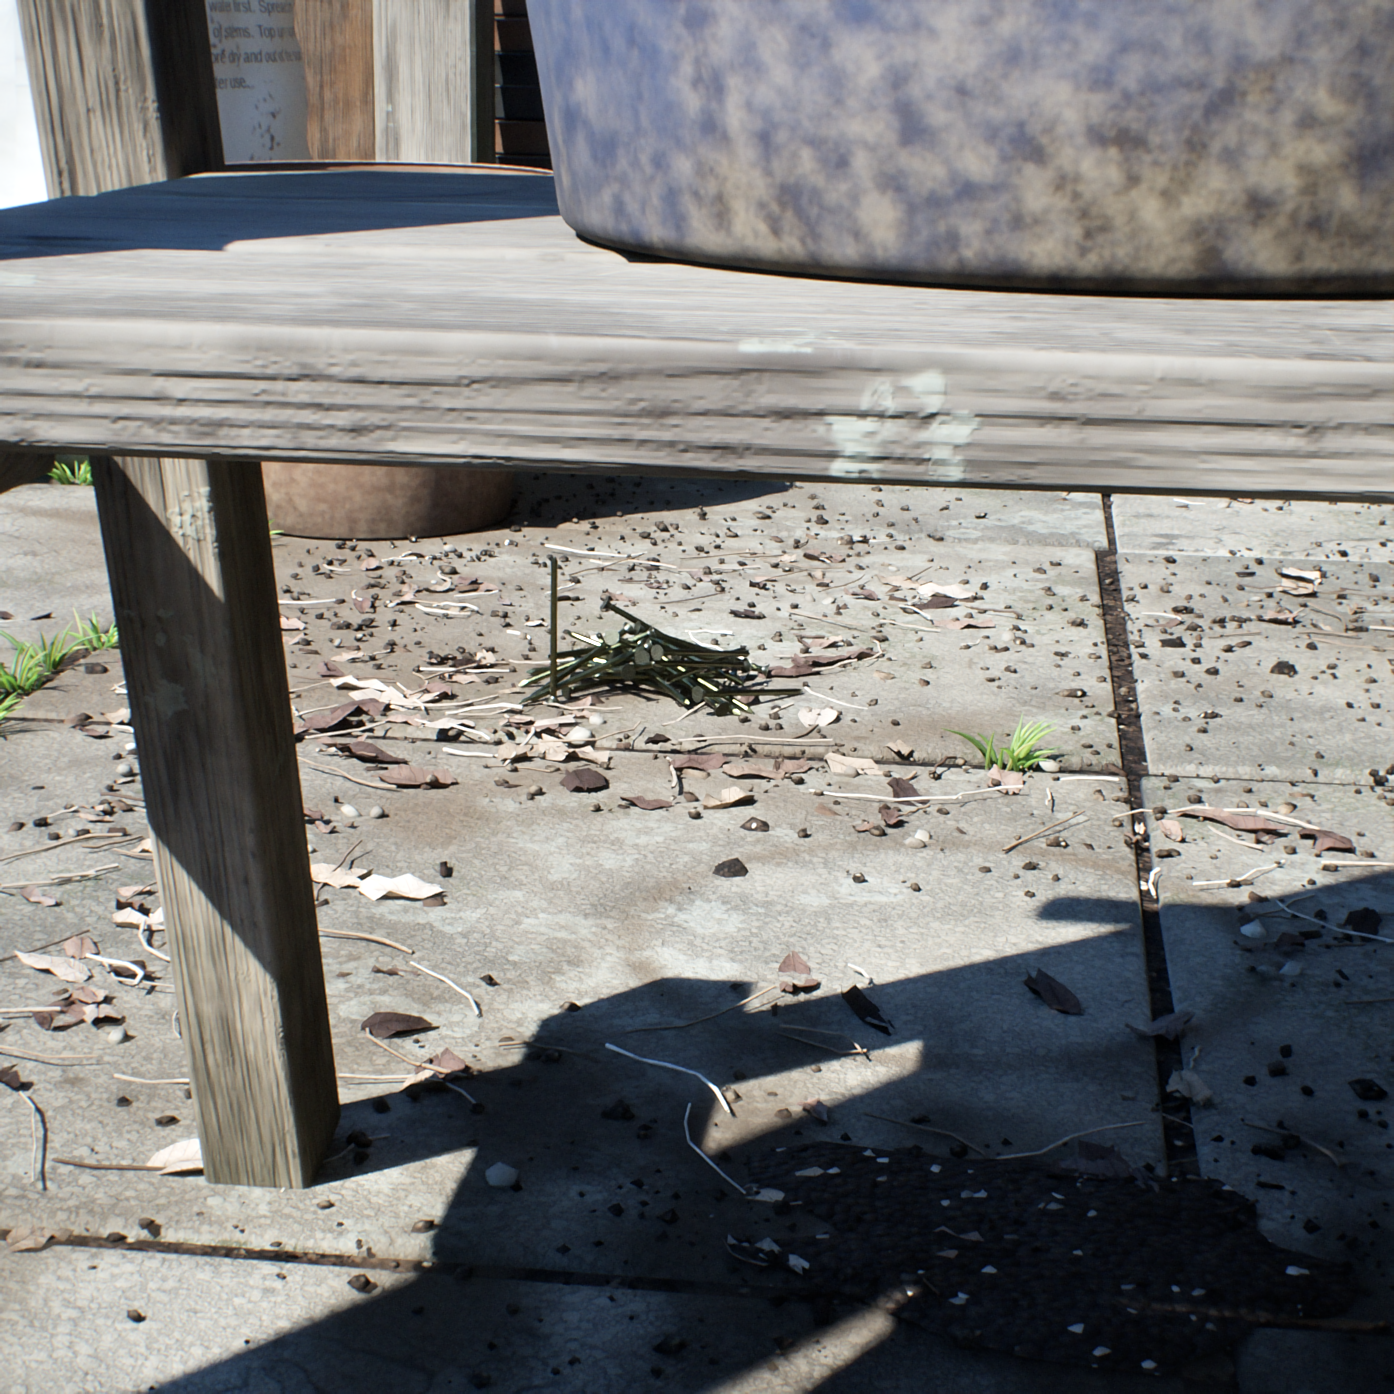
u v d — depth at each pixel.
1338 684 1.477
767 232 0.412
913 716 1.392
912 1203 0.812
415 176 0.655
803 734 1.349
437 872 1.130
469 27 2.045
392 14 2.050
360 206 0.548
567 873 1.132
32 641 1.523
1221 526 1.933
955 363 0.333
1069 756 1.322
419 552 1.796
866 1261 0.775
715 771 1.289
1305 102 0.380
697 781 1.271
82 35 0.630
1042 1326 0.738
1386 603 1.689
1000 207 0.391
